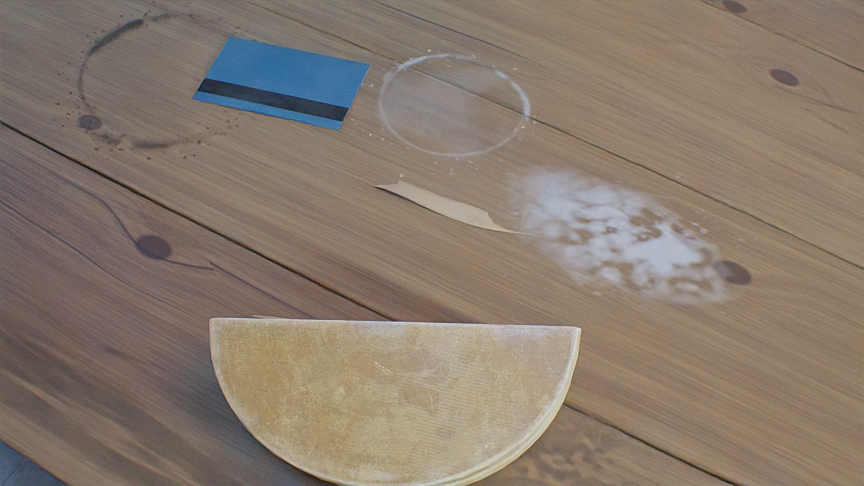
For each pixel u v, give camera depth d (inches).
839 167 19.60
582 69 20.60
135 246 17.80
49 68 20.03
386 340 13.14
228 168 18.82
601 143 19.58
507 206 18.64
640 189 19.01
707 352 17.21
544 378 12.86
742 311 17.68
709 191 19.09
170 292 17.34
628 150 19.50
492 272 17.87
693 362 17.09
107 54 20.29
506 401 12.83
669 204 18.86
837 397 16.83
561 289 17.75
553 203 18.73
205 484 15.47
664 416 16.52
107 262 17.60
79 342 16.72
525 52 20.78
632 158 19.43
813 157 19.70
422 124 19.59
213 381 16.48
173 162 18.84
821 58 21.27
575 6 21.63
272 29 20.82
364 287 17.58
